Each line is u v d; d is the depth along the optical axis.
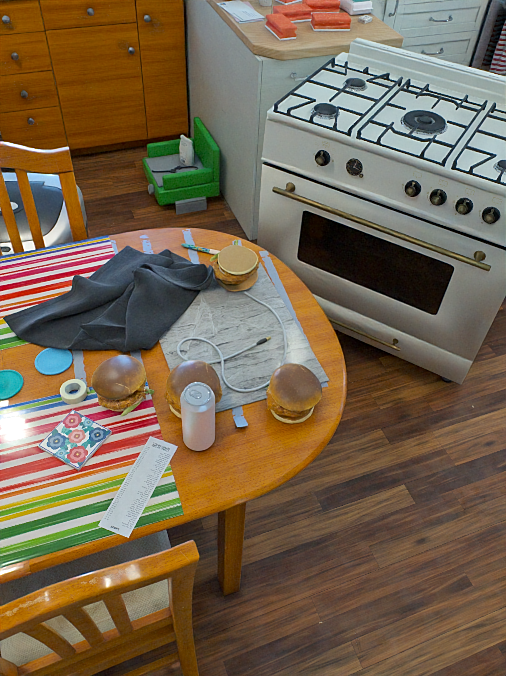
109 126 3.220
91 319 1.443
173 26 2.972
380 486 2.009
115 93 3.105
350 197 1.925
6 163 1.502
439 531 1.909
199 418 1.120
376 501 1.971
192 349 1.396
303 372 1.255
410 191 1.762
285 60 2.289
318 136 1.858
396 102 1.999
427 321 2.084
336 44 2.295
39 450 1.196
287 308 1.509
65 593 0.753
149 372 1.347
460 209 1.715
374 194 1.868
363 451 2.100
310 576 1.792
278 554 1.833
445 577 1.809
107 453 1.199
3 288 1.509
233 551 1.521
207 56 2.827
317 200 2.000
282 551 1.840
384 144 1.804
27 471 1.163
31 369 1.337
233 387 1.318
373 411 2.221
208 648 1.644
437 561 1.842
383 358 2.404
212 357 1.382
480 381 2.345
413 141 1.825
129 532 1.088
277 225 2.164
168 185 2.884
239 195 2.867
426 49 3.425
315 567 1.811
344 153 1.845
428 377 2.347
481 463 2.090
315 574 1.797
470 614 1.738
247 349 1.399
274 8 2.407
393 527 1.911
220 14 2.523
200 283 1.530
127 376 1.225
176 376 1.231
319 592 1.761
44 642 0.976
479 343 2.028
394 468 2.059
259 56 2.281
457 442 2.145
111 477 1.163
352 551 1.851
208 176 2.931
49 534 1.079
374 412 2.218
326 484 2.005
